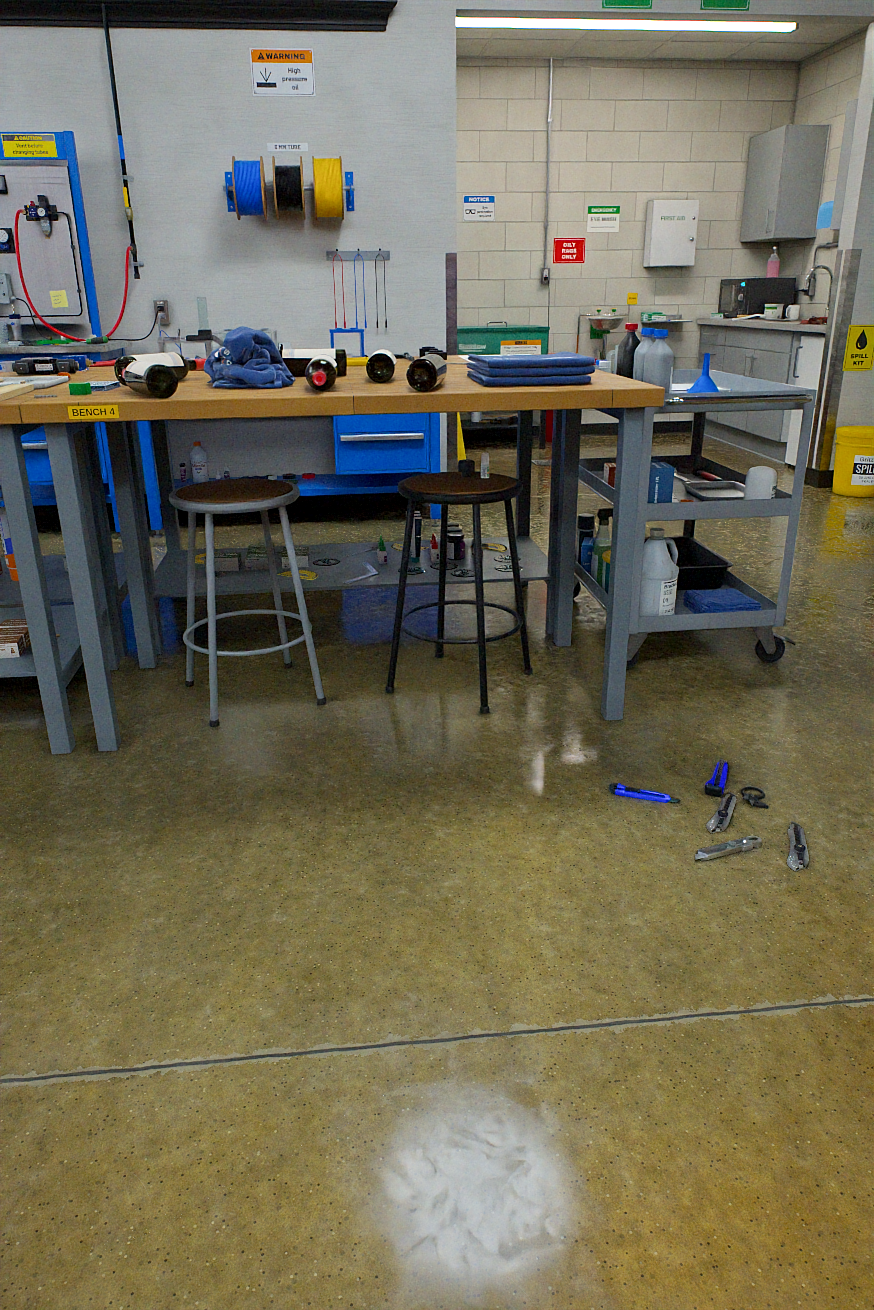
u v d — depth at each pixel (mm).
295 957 1645
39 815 2110
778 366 6122
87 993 1567
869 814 2067
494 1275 1107
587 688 2746
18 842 2006
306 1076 1394
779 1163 1244
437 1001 1538
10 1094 1369
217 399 2078
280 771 2290
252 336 2281
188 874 1886
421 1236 1154
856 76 6045
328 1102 1348
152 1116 1329
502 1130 1299
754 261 7218
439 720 2553
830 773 2244
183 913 1767
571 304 7185
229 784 2233
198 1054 1437
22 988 1580
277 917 1752
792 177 6471
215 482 2606
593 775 2251
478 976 1593
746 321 6466
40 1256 1137
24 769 2318
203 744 2435
